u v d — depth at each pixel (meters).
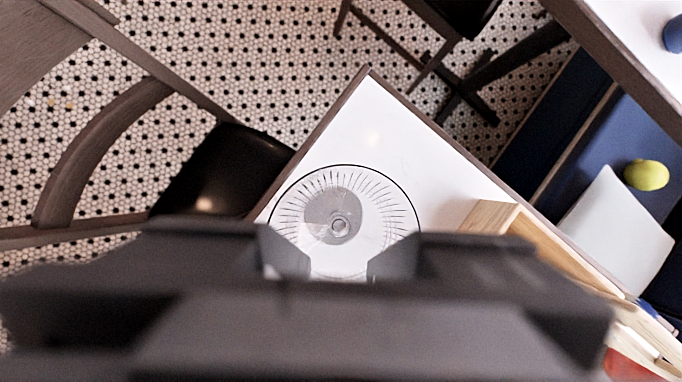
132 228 0.503
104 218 0.458
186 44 0.923
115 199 0.913
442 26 0.656
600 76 0.810
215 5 0.931
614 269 0.569
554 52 1.149
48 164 0.878
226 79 0.949
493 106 1.118
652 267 0.591
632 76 0.348
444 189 0.303
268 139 0.554
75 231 0.394
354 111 0.282
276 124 0.983
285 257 0.068
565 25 0.347
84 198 0.899
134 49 0.305
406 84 1.054
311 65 0.992
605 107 0.695
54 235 0.367
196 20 0.924
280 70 0.976
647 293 0.685
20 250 0.878
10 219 0.870
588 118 0.723
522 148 0.911
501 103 1.123
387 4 1.025
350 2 0.783
